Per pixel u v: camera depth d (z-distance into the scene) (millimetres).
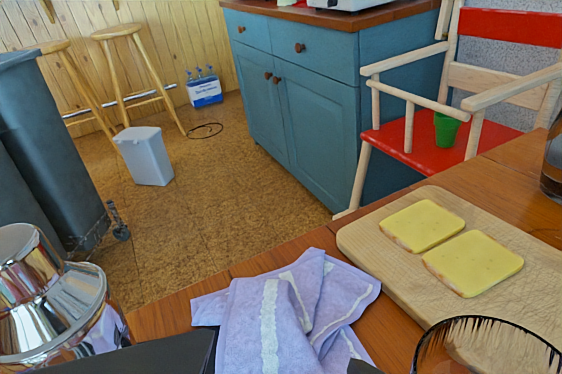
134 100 3016
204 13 2947
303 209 1715
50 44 2193
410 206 423
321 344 301
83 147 2764
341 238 405
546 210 416
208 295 384
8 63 1127
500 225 385
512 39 871
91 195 1511
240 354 299
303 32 1221
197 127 2727
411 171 1349
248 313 320
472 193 460
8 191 1137
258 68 1751
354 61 1025
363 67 957
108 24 2696
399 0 1099
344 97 1135
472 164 512
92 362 75
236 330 313
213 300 350
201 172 2161
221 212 1795
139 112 3077
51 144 1308
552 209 416
